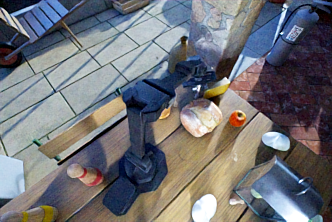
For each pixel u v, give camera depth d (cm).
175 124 82.0
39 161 145.7
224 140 78.2
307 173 71.1
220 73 147.7
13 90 183.9
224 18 101.1
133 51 217.3
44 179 68.7
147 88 40.5
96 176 61.2
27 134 158.2
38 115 168.6
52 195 65.7
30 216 50.3
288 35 174.8
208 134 79.6
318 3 147.9
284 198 45.9
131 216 62.6
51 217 57.5
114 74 197.1
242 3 89.2
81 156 73.6
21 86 186.8
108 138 78.0
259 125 82.3
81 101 177.6
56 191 66.5
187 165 72.3
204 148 76.1
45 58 209.6
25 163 144.6
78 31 237.6
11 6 213.2
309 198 44.2
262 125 82.3
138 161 55.8
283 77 197.6
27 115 168.5
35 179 138.2
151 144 75.8
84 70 199.9
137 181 63.4
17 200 64.6
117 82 191.0
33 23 186.6
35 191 66.4
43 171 141.5
